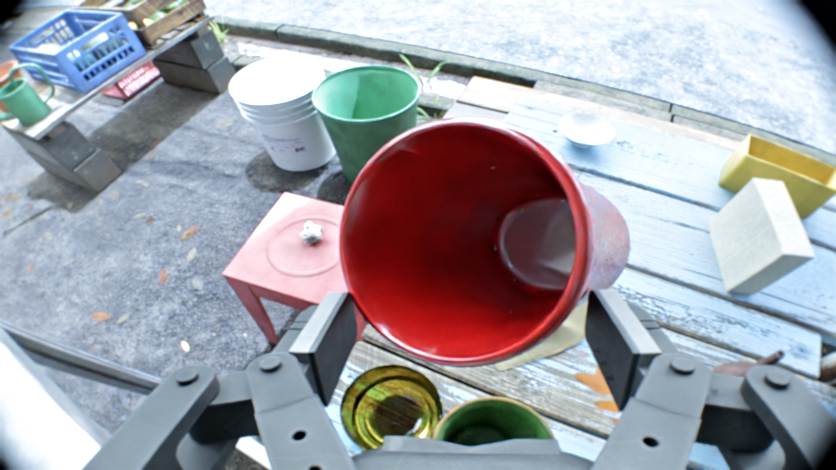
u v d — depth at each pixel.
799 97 1.643
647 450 0.059
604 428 0.360
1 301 1.264
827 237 0.468
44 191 1.570
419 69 1.915
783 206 0.380
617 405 0.101
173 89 1.937
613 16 2.068
